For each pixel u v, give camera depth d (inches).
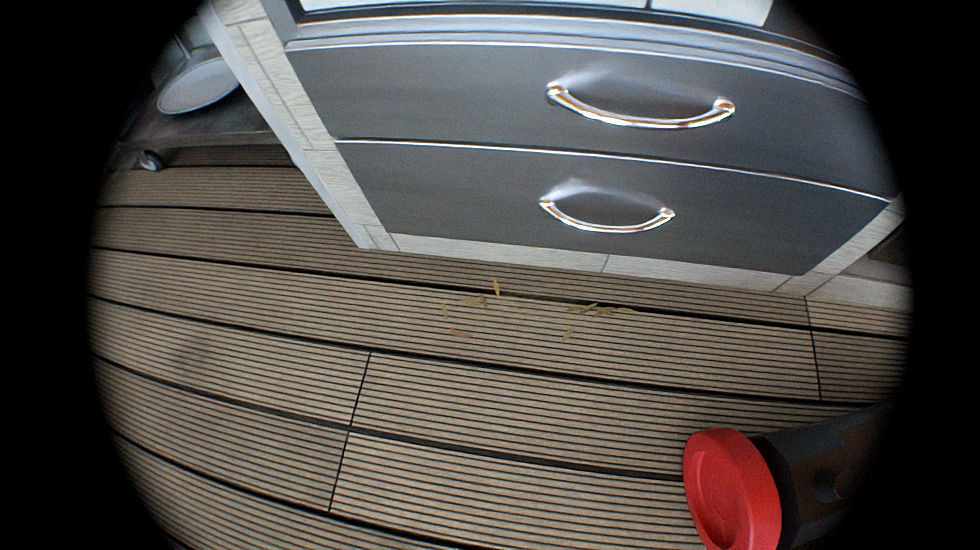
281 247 33.27
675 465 23.77
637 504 22.94
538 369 27.17
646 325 28.07
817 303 27.83
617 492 23.35
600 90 14.44
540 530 22.69
